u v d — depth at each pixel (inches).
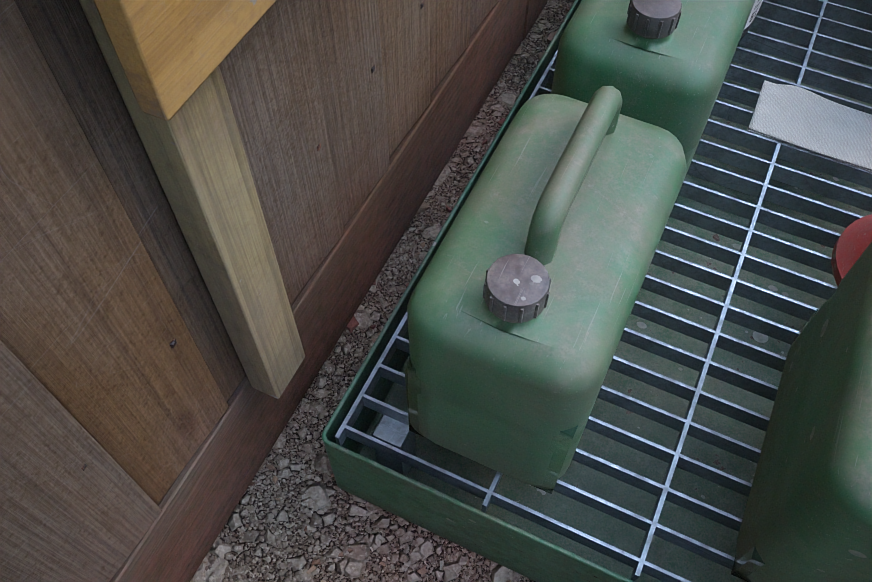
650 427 34.25
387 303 37.91
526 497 32.62
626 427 34.25
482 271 22.53
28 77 14.75
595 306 21.95
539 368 21.19
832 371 23.20
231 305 23.82
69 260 17.77
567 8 48.95
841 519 20.11
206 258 21.91
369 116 30.31
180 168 18.51
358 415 30.45
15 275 16.49
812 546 21.87
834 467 20.13
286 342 27.72
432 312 22.02
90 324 19.36
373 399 29.90
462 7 35.32
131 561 25.63
